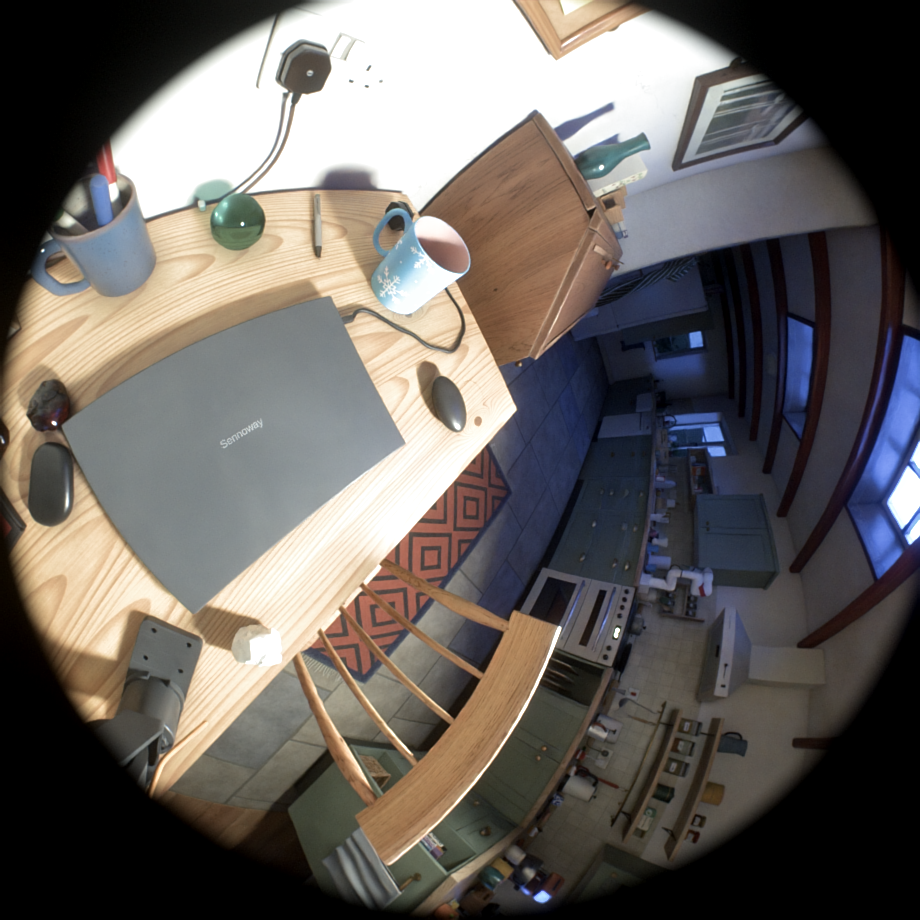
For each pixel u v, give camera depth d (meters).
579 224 0.314
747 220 0.413
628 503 2.043
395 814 0.105
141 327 0.102
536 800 0.494
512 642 0.309
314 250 0.235
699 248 0.636
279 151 0.119
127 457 0.093
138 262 0.072
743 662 0.653
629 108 0.167
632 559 1.588
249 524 0.177
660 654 1.202
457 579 1.350
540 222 0.346
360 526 0.286
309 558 0.235
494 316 0.539
